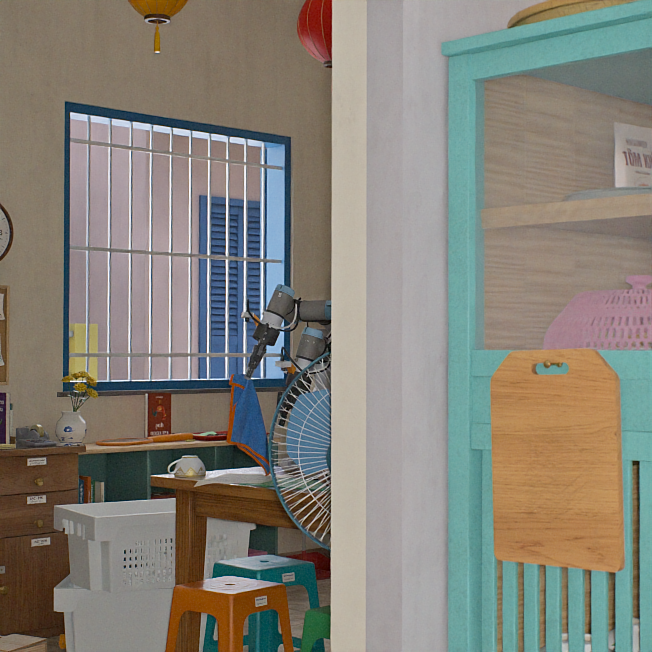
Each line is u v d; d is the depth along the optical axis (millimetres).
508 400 1937
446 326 2054
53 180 5888
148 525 4770
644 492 1803
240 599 3755
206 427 6485
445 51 2026
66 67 5943
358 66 2057
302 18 5847
